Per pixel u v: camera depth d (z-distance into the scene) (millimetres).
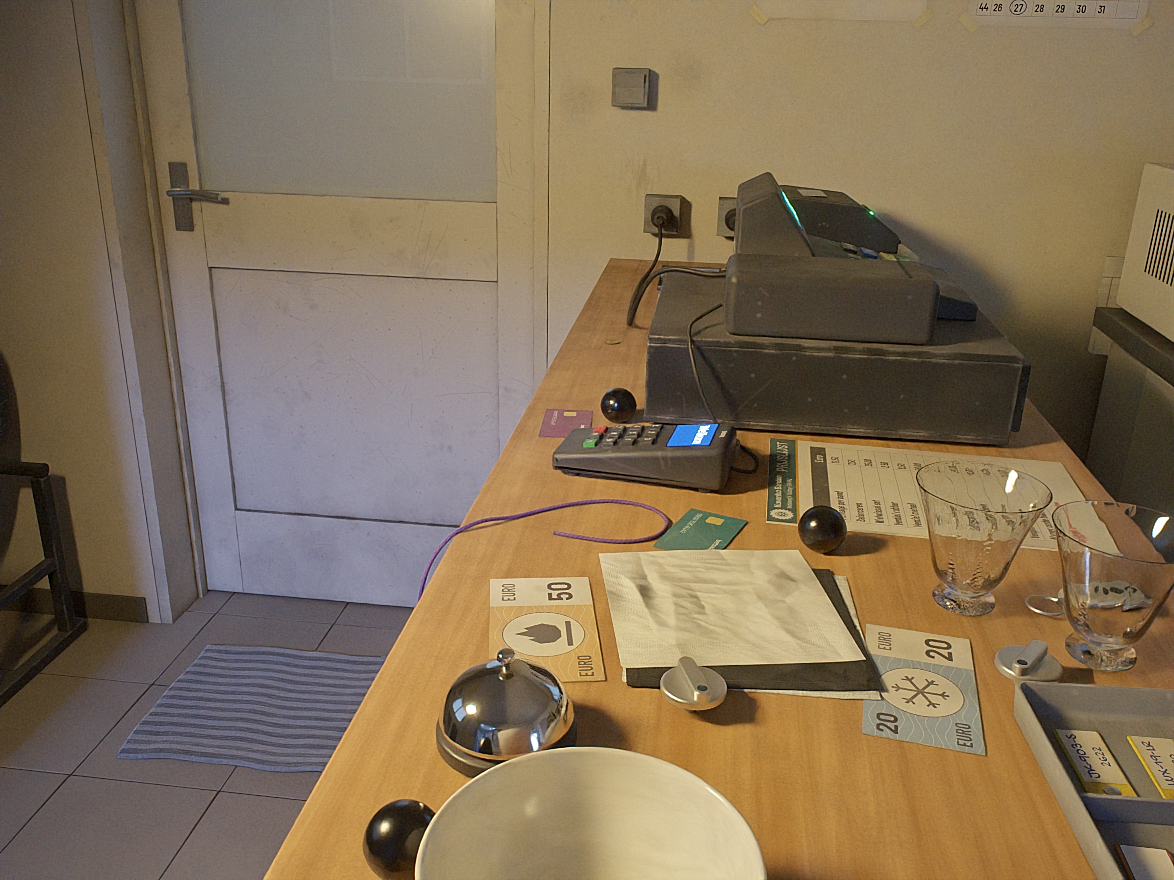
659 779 500
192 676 2276
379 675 680
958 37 1828
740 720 643
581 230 2033
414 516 2501
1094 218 1905
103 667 2318
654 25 1884
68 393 2307
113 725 2125
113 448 2342
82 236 2171
